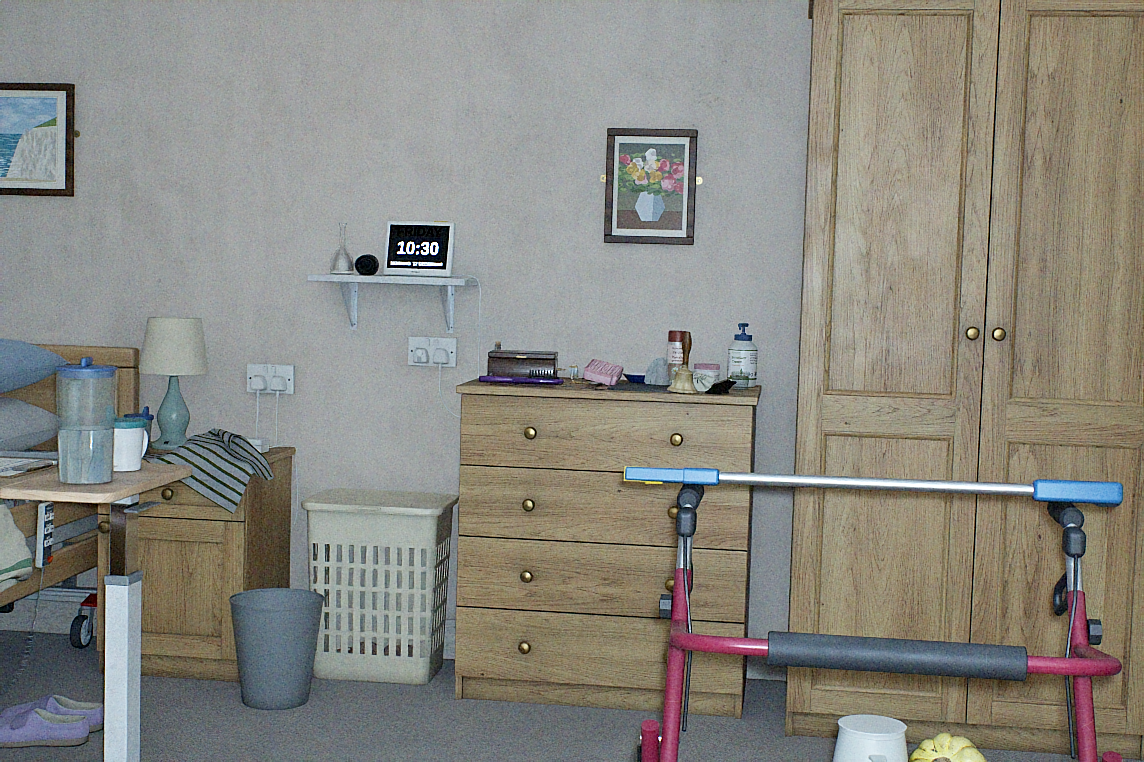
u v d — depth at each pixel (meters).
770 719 4.208
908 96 3.898
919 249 3.919
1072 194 3.859
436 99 4.651
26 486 2.746
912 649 1.613
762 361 4.568
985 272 3.893
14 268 4.869
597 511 4.200
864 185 3.927
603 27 4.569
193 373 4.569
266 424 4.789
